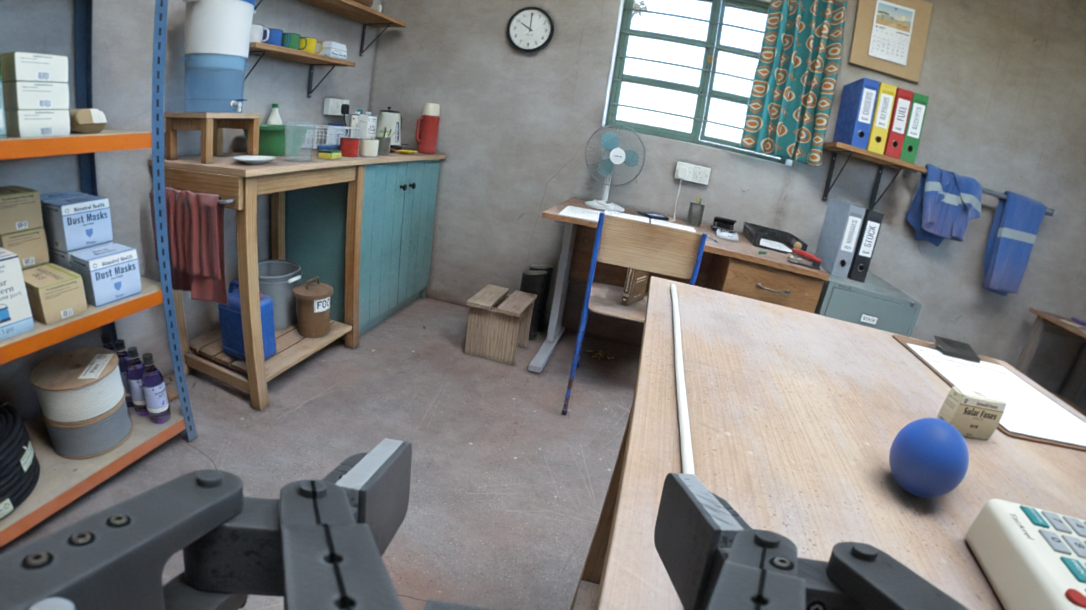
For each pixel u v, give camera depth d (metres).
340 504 0.075
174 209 1.344
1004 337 2.074
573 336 2.722
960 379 0.525
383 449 0.110
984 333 2.107
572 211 2.076
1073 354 1.960
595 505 1.453
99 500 1.035
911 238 2.108
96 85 1.134
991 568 0.208
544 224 2.637
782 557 0.071
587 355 2.509
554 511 1.406
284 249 2.191
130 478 1.145
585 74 2.333
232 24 1.285
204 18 1.225
